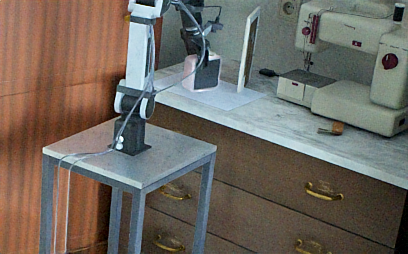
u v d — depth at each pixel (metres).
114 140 2.698
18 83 2.989
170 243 3.138
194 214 3.032
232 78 3.124
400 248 2.629
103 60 3.105
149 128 2.907
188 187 3.013
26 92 3.013
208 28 2.903
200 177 2.969
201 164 2.787
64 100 3.098
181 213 3.066
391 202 2.565
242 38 3.270
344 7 2.990
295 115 2.864
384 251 2.625
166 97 2.945
